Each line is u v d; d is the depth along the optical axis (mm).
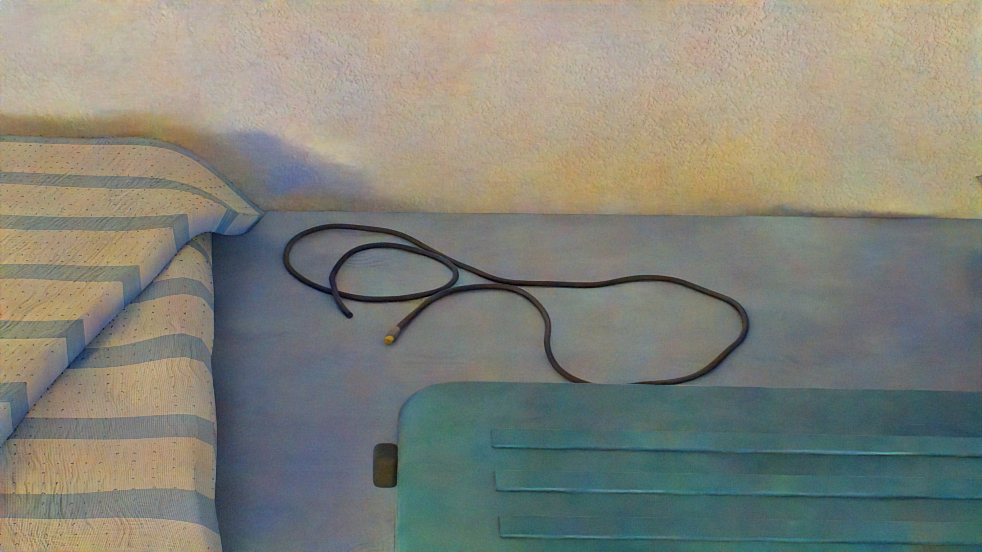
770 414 1237
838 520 1123
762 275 1917
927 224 2057
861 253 1981
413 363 1717
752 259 1945
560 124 2055
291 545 1450
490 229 1991
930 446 1206
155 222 1716
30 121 2003
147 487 1373
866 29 2032
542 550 1083
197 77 1996
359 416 1630
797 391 1266
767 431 1217
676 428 1214
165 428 1458
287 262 1883
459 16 1988
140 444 1437
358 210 2083
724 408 1241
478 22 1993
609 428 1210
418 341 1756
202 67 1991
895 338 1808
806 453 1194
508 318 1806
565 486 1141
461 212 2094
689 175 2096
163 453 1423
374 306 1814
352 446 1585
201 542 1339
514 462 1167
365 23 1983
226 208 1799
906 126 2090
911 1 2022
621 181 2093
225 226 1820
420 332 1774
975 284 1928
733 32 2021
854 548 1101
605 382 1703
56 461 1411
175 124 2018
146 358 1545
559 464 1168
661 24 2010
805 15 2019
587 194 2097
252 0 1961
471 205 2091
